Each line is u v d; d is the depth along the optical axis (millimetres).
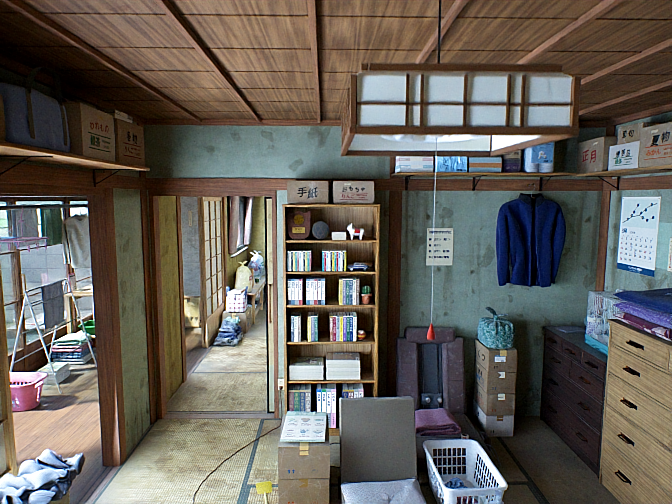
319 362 3451
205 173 3483
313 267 3482
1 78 1935
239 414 3763
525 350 3693
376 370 3367
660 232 2955
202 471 2980
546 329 3565
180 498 2711
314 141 3473
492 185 3524
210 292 5660
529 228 3453
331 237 3498
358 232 3282
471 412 3742
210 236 5598
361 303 3368
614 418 2718
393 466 2717
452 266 3603
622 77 2231
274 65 2043
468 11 1451
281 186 3492
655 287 3000
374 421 2751
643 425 2471
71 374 4618
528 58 1868
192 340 5735
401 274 3602
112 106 2886
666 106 2864
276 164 3486
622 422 2645
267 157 3479
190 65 2045
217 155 3469
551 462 3091
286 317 3327
